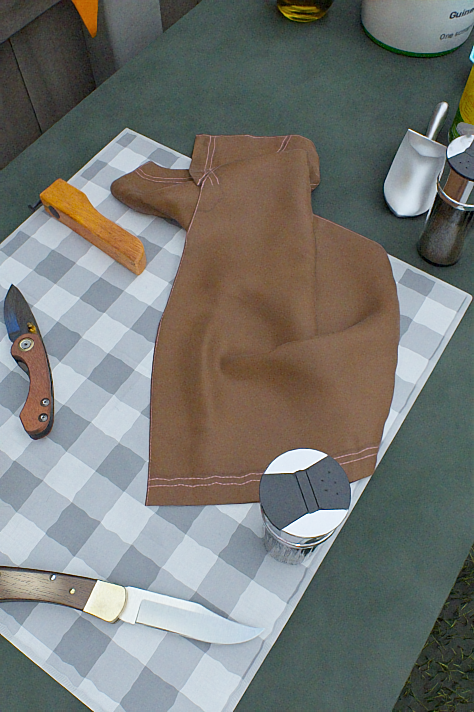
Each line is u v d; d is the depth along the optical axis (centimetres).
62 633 40.5
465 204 47.4
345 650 40.0
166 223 57.6
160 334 51.5
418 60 69.4
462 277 54.4
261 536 43.6
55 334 51.8
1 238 57.0
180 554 43.0
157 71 68.6
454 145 46.5
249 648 40.0
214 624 39.9
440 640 121.6
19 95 72.6
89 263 55.4
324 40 71.2
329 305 52.5
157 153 62.1
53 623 40.8
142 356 50.7
